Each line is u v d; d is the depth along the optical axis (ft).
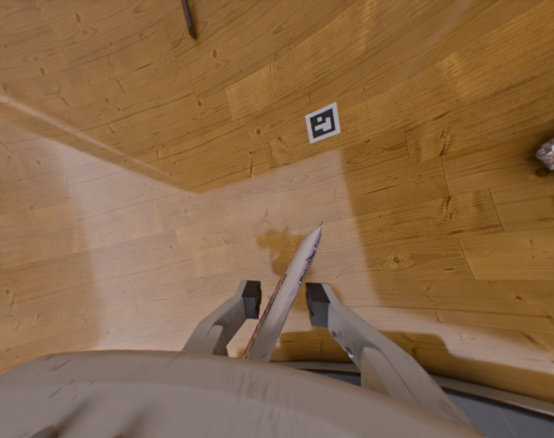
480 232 0.652
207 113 0.866
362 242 0.726
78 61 1.006
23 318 1.182
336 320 0.196
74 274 1.111
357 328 0.166
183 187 0.921
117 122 0.988
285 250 0.805
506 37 0.637
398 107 0.683
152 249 0.988
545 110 0.623
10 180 1.153
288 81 0.768
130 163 0.989
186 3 0.809
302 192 0.773
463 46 0.652
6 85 1.101
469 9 0.651
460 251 0.663
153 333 1.007
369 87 0.702
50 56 1.035
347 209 0.733
